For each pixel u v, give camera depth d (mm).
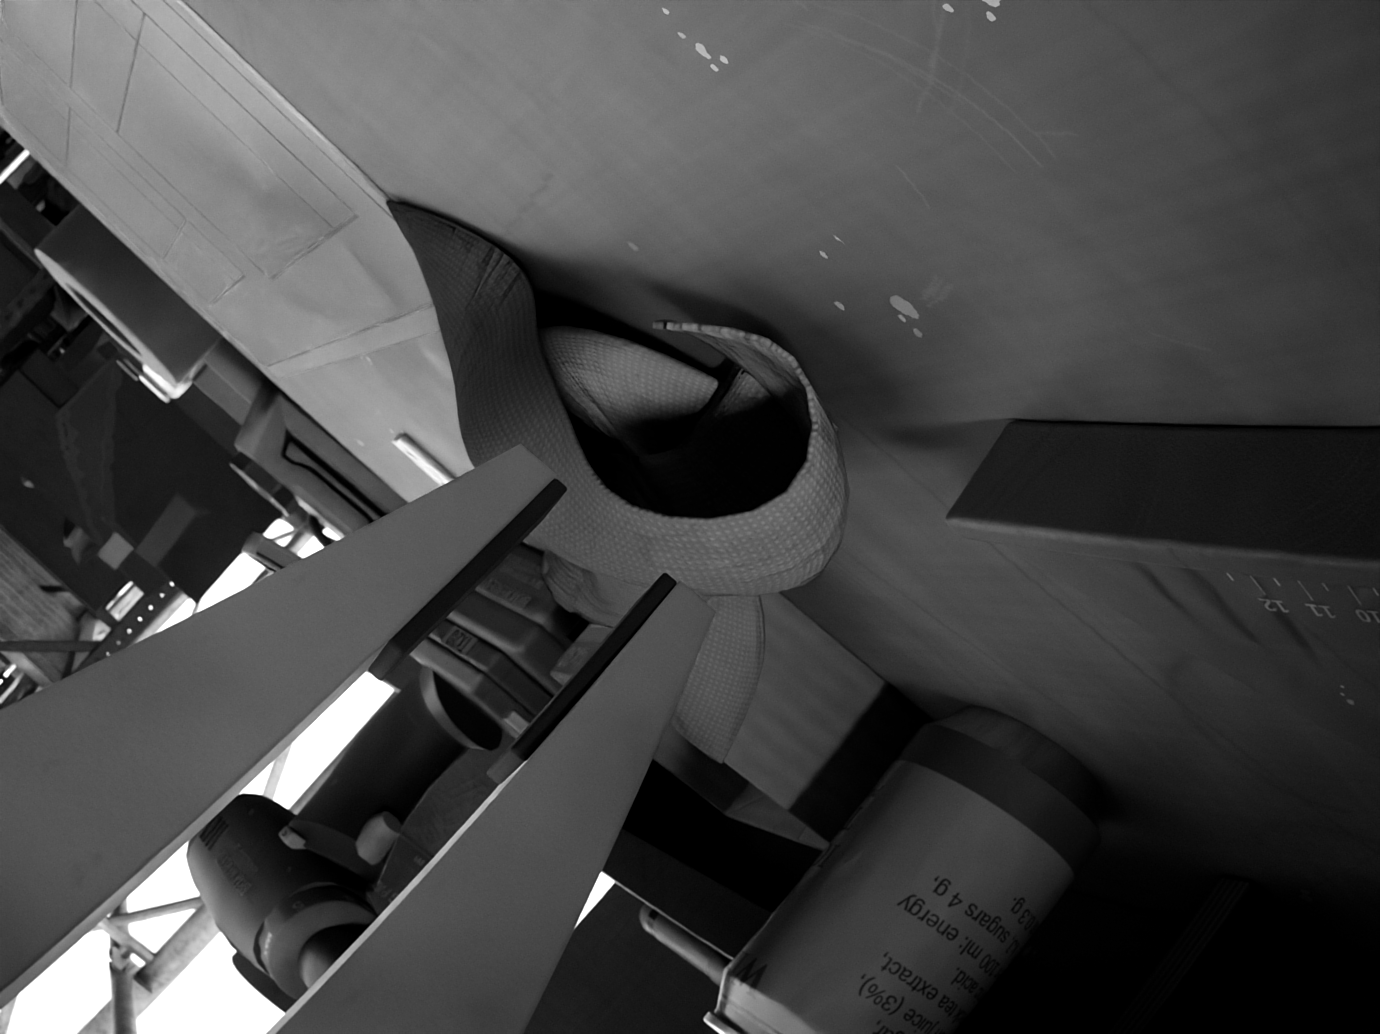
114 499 2688
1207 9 150
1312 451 187
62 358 3124
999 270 223
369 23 322
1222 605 214
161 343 1146
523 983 131
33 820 123
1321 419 189
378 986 126
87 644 4565
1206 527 195
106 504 2681
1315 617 195
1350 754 257
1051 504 229
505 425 329
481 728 677
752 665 412
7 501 3447
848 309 270
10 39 609
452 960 130
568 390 332
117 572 3423
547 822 145
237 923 613
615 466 319
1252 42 149
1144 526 206
